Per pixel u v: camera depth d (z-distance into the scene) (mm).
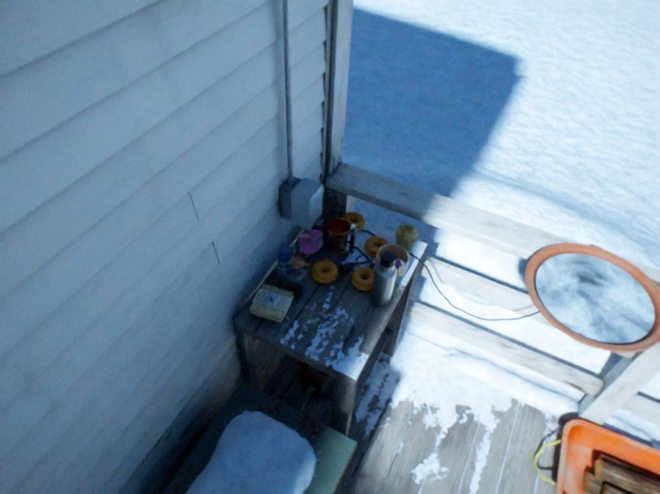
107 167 896
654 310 1419
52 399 978
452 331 2200
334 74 1596
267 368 2160
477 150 3057
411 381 2298
